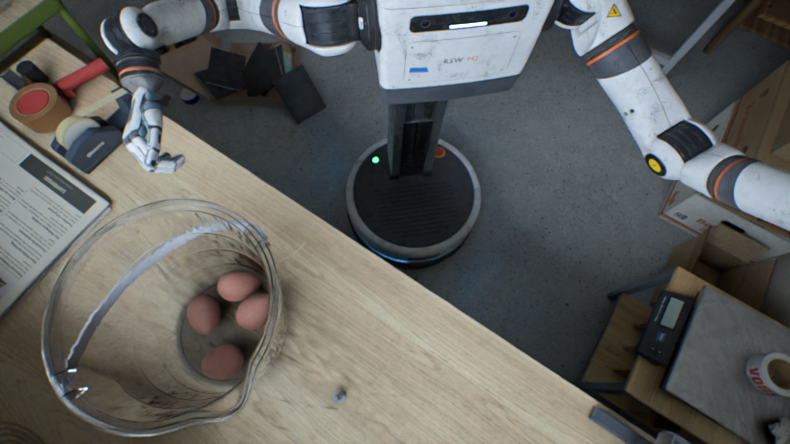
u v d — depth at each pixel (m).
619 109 0.730
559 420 0.709
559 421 0.709
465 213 1.504
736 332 1.125
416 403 0.722
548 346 1.575
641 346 1.149
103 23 0.619
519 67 0.772
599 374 1.424
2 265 0.809
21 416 0.721
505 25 0.666
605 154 1.888
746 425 1.039
